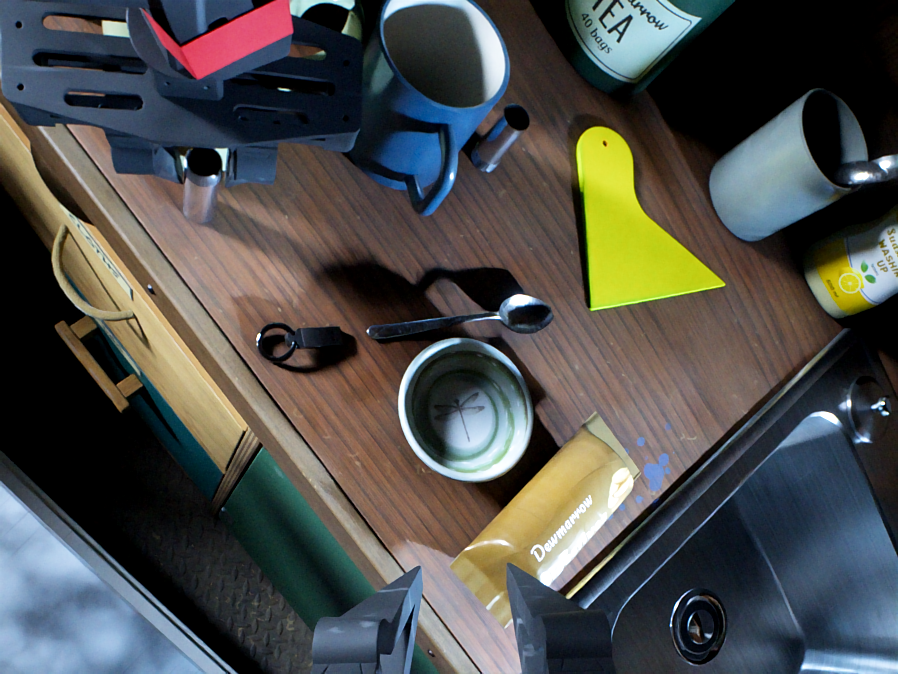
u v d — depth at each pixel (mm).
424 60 387
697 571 766
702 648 776
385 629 205
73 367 1114
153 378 780
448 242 442
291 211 398
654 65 454
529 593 231
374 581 462
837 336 605
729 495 554
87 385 1126
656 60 448
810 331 590
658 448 523
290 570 949
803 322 586
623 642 729
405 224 429
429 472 448
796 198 478
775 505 743
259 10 189
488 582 441
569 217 479
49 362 1097
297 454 412
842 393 609
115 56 241
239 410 424
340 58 265
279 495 681
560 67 468
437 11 349
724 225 541
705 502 543
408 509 443
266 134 266
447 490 454
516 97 455
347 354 420
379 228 422
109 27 283
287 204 397
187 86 244
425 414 434
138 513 1178
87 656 410
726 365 549
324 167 404
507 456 450
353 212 414
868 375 625
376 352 427
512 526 421
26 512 390
